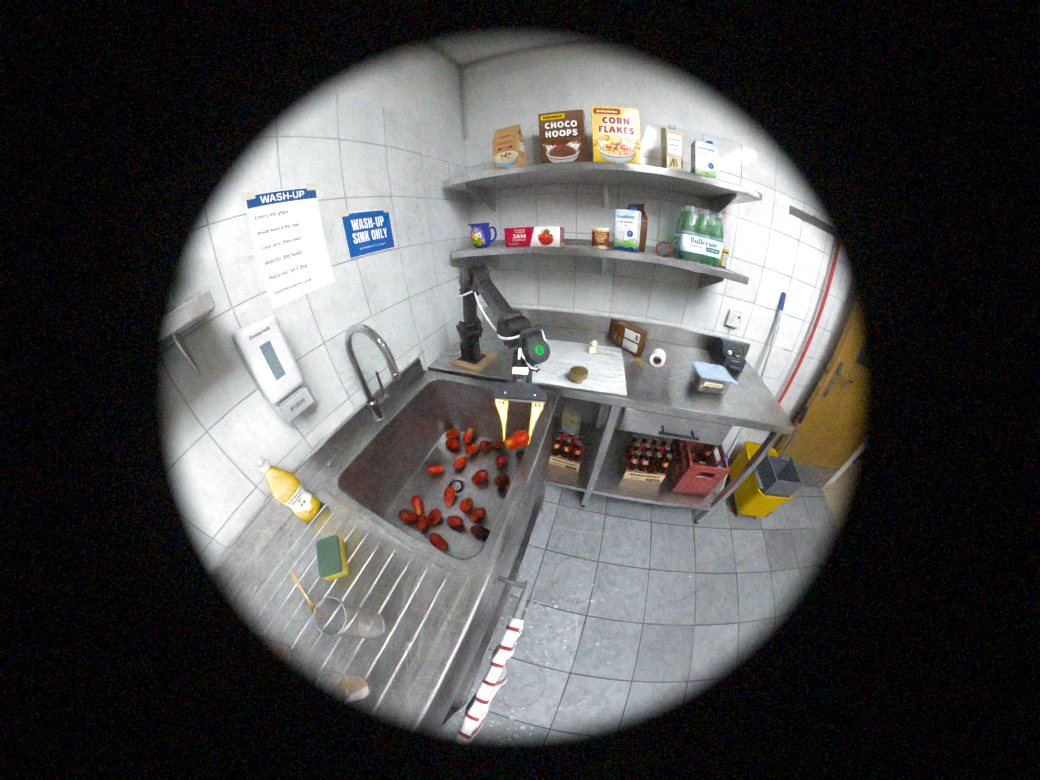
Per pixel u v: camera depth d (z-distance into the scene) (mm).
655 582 892
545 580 1002
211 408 270
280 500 365
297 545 378
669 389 811
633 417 818
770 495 816
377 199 586
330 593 307
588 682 541
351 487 604
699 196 671
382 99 393
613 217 910
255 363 325
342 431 653
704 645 531
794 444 927
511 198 1006
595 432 1560
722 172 566
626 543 1111
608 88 517
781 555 720
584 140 627
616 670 565
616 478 1252
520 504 511
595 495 1400
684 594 791
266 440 414
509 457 961
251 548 317
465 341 960
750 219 624
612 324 1137
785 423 576
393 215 673
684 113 470
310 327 510
